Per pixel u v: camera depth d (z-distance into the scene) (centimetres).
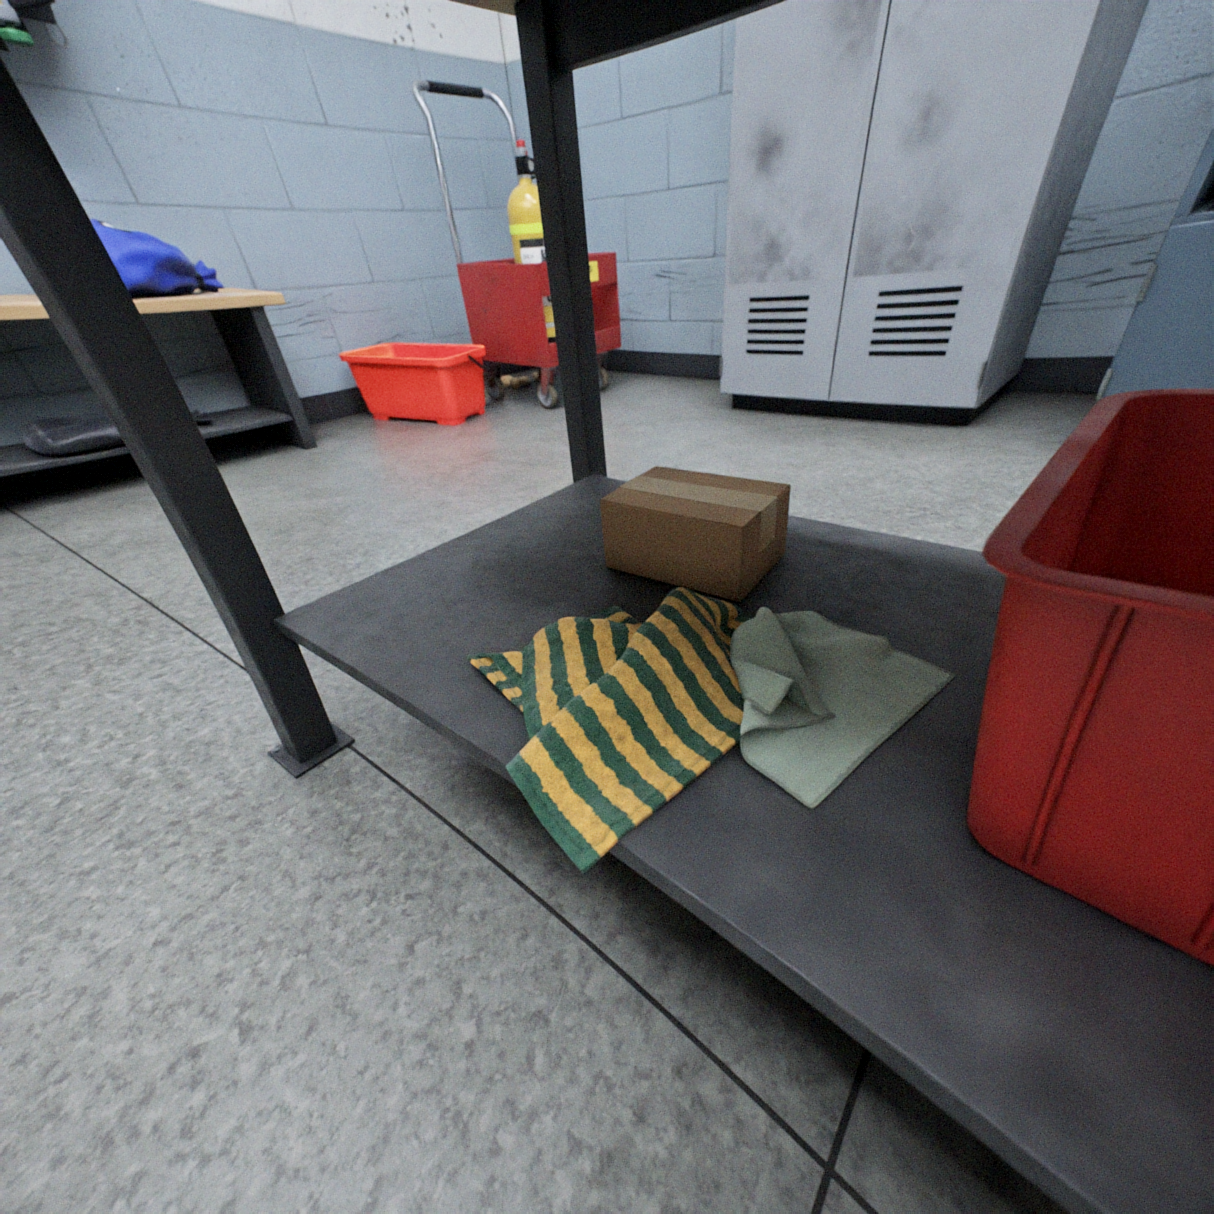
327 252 241.4
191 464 67.2
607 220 275.8
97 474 205.1
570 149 93.1
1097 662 32.4
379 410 249.9
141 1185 52.6
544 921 64.3
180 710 99.6
